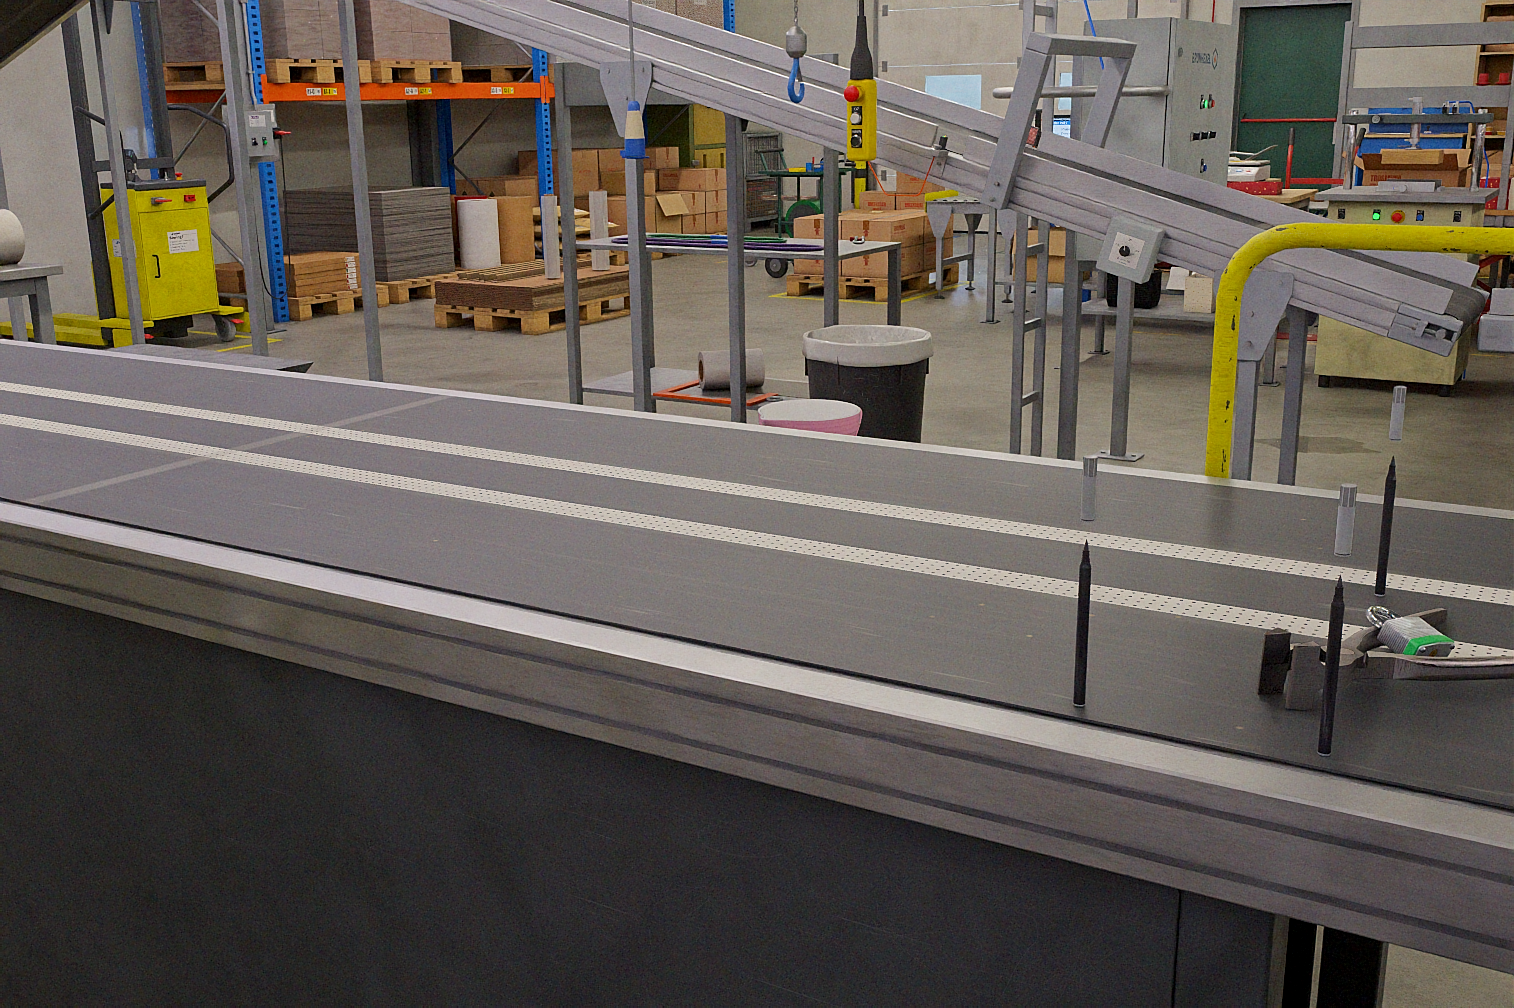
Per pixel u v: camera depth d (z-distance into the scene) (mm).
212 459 1762
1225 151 5243
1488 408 6429
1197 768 922
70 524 1507
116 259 8341
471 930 1342
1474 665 1024
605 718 1170
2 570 1573
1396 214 6555
